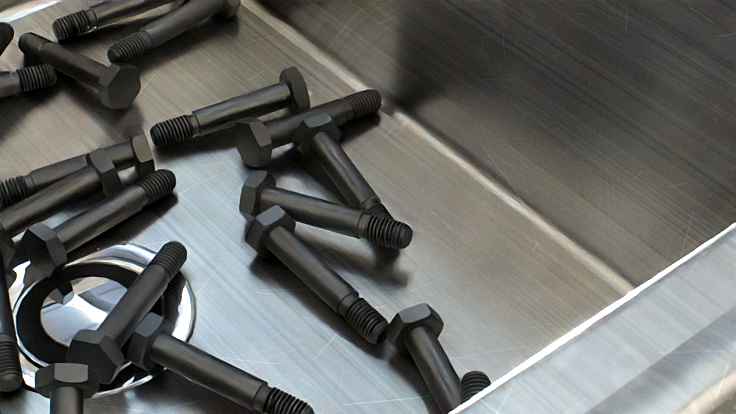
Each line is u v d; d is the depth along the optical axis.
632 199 0.579
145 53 0.720
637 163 0.569
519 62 0.604
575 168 0.600
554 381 0.333
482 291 0.597
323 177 0.650
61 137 0.669
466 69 0.634
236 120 0.668
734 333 0.343
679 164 0.550
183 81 0.703
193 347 0.548
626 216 0.585
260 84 0.702
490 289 0.598
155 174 0.632
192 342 0.572
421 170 0.655
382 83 0.690
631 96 0.557
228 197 0.639
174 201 0.636
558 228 0.622
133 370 0.558
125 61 0.709
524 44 0.597
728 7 0.501
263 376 0.559
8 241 0.592
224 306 0.588
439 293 0.595
